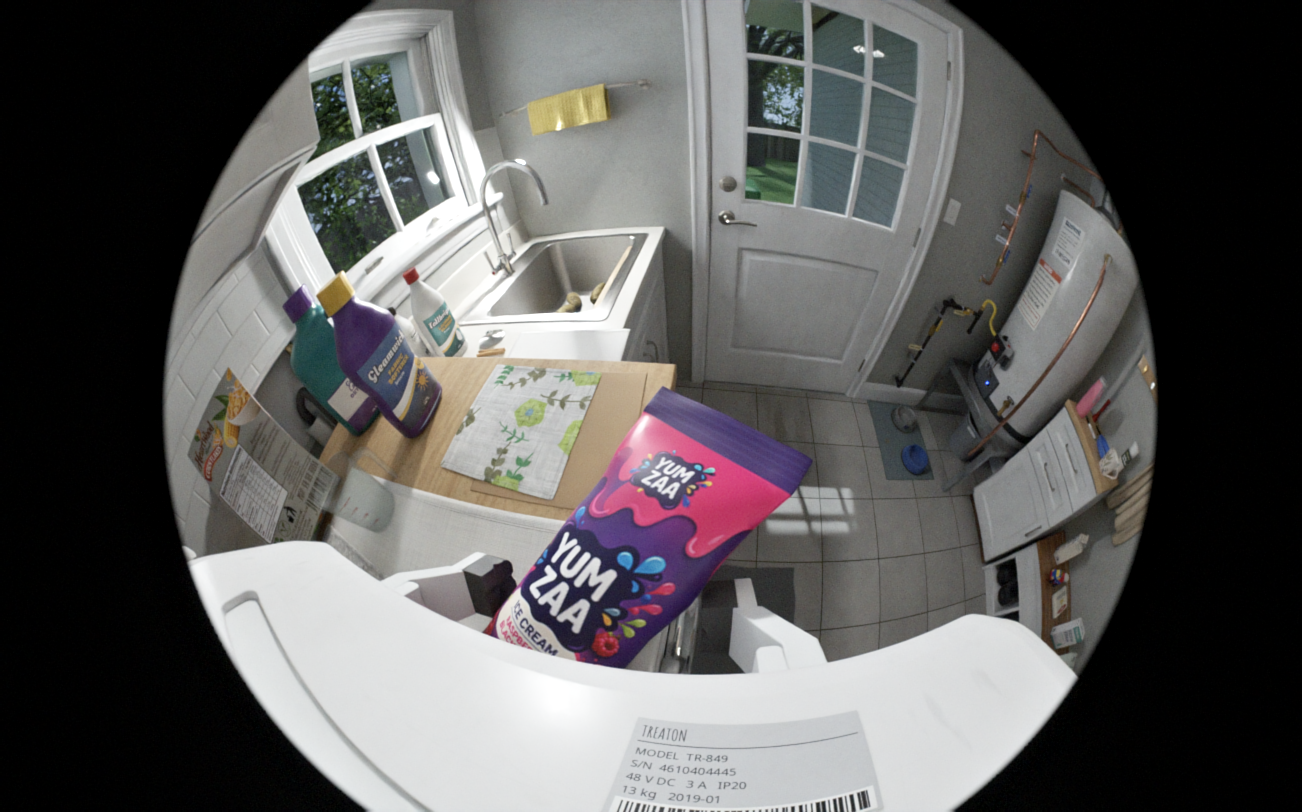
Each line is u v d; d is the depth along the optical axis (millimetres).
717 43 463
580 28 423
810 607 999
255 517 135
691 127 735
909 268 940
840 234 948
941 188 611
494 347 683
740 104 645
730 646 65
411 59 250
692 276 1236
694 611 452
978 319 913
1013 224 492
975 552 930
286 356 289
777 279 1189
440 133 541
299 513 215
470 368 460
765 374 1655
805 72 489
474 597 77
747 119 697
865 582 1016
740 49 469
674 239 1125
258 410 176
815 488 1329
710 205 983
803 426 1547
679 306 1394
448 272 790
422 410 372
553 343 661
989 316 928
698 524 72
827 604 993
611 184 958
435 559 266
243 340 165
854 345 1363
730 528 72
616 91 649
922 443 1391
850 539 1152
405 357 336
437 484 328
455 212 763
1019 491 702
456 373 456
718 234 1077
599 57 533
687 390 1749
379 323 277
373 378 279
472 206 799
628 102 685
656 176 917
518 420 383
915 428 1458
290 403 311
